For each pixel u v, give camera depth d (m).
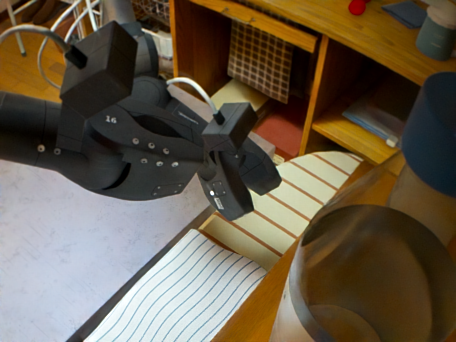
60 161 0.454
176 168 0.486
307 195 1.005
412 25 1.210
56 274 1.004
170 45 1.855
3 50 2.456
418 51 1.177
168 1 1.624
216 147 0.673
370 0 1.239
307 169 1.029
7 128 0.420
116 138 0.443
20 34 2.507
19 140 0.429
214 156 0.758
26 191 1.080
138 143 0.452
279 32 1.332
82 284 0.995
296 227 0.977
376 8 1.252
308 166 1.032
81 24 1.871
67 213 1.056
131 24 0.689
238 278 0.938
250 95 2.010
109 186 0.510
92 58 0.342
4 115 0.415
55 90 2.303
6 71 2.381
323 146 1.857
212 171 0.779
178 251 0.953
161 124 0.479
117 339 0.896
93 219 1.049
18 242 1.033
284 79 1.692
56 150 0.442
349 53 1.449
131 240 1.029
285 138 1.921
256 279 0.936
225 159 0.750
